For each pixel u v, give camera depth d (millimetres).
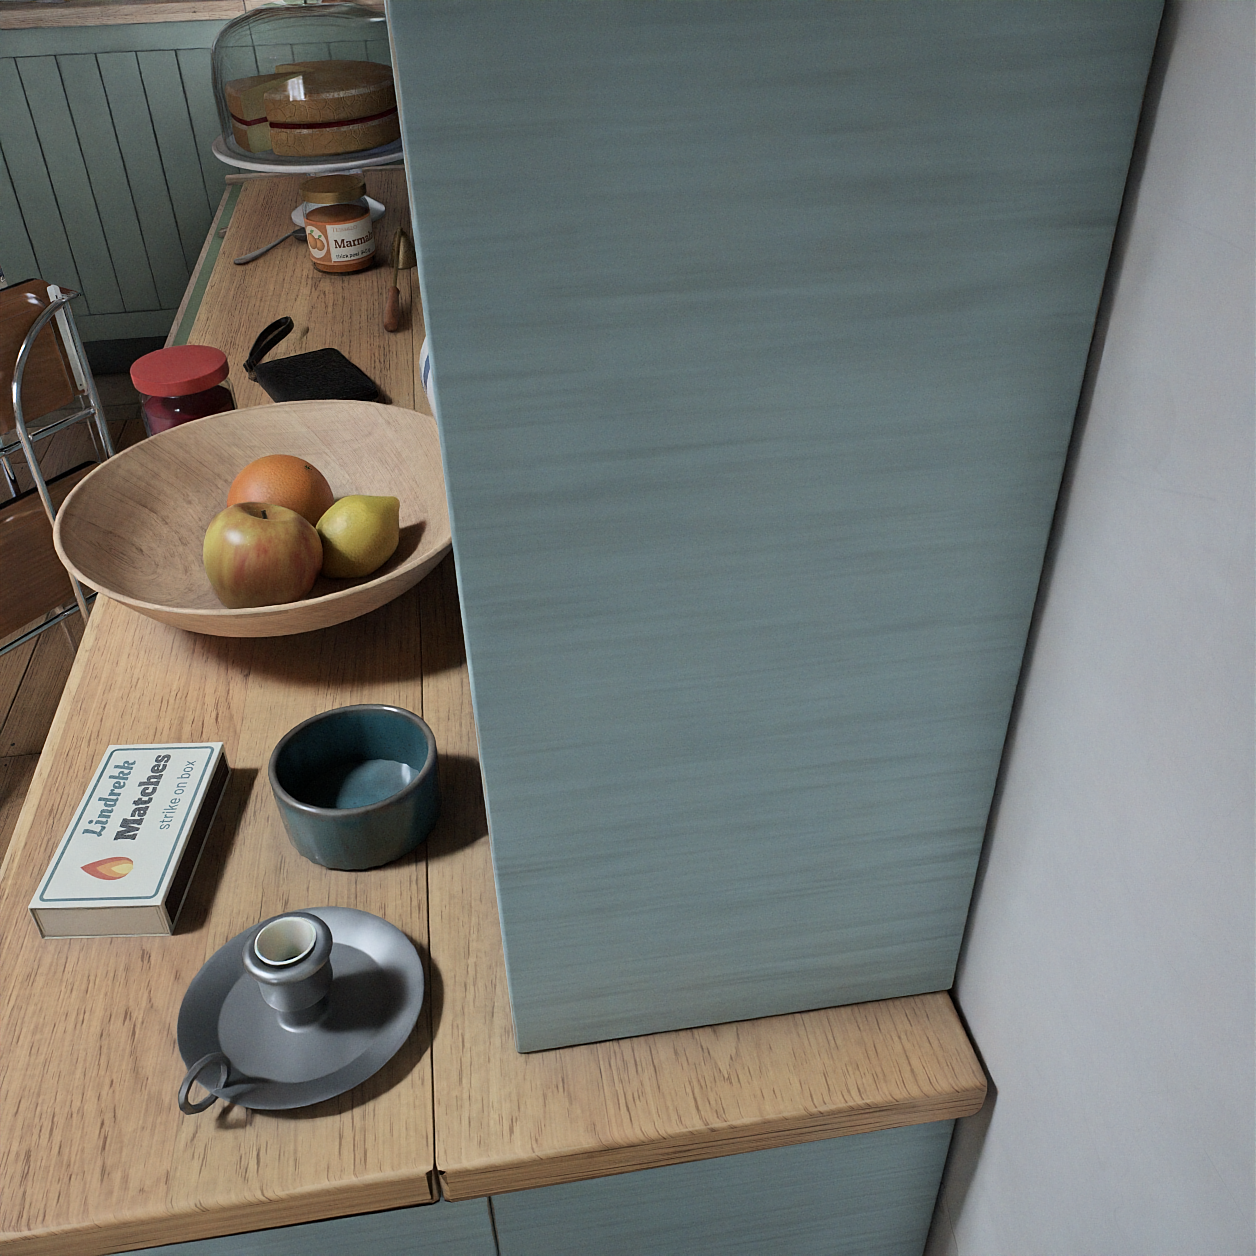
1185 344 345
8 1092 546
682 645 432
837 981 562
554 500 389
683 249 348
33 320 1761
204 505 907
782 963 548
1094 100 342
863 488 406
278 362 1144
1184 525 355
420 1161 516
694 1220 610
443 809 687
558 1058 555
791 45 321
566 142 326
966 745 485
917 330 375
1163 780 382
